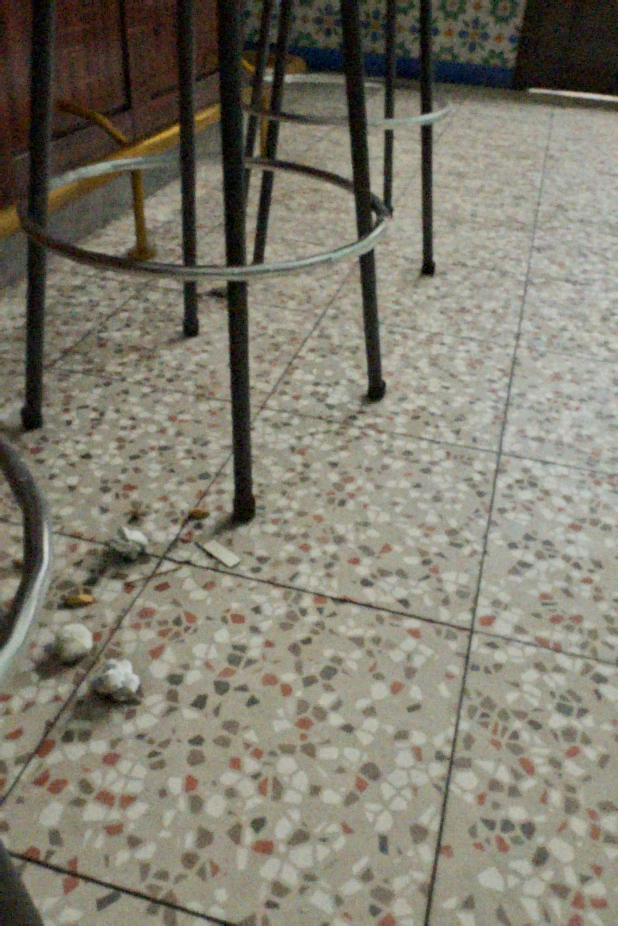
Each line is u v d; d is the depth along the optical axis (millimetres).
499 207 1937
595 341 1349
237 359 824
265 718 693
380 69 3340
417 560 872
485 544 902
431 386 1192
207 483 966
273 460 1012
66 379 1151
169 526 897
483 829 620
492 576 857
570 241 1760
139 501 930
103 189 1654
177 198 1862
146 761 653
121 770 645
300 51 3385
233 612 794
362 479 989
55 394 1116
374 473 1001
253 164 1103
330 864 591
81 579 820
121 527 848
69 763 647
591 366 1273
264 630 776
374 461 1023
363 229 999
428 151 1438
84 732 672
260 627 779
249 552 868
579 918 568
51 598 796
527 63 3178
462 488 985
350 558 869
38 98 826
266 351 1256
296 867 588
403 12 3211
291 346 1274
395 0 1523
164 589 815
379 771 656
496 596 833
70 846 592
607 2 3014
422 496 967
